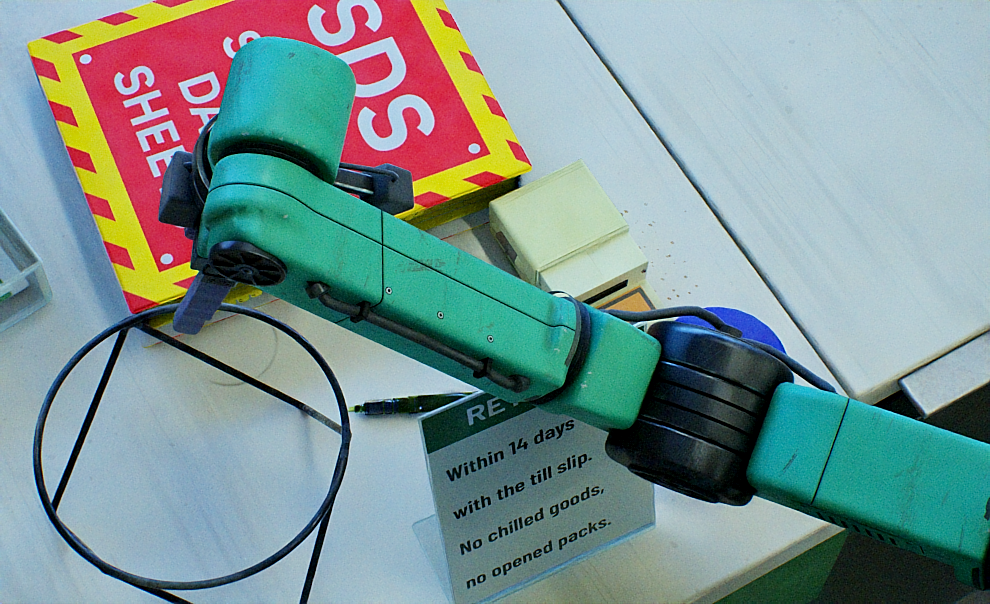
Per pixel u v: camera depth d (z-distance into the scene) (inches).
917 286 55.36
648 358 41.17
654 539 51.36
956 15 60.27
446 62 56.41
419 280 38.64
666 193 56.81
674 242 55.97
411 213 53.84
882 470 39.65
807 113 58.32
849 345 54.37
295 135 37.25
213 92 55.76
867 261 55.75
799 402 40.67
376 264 38.07
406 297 38.32
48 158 57.08
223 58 56.38
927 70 59.19
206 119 55.28
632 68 59.05
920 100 58.62
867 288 55.31
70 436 52.59
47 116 57.83
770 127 58.04
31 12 59.76
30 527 51.25
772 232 56.19
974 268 55.69
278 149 37.31
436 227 55.97
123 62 56.26
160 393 53.28
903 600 77.21
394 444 52.62
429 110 55.53
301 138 37.30
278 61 37.79
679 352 41.24
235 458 52.34
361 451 52.50
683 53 59.37
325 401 53.24
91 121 55.19
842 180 57.13
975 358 54.41
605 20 59.95
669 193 56.81
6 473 52.01
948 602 82.91
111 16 57.11
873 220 56.45
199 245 41.45
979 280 55.50
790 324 54.68
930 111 58.43
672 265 55.59
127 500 51.68
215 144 37.79
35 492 51.75
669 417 40.87
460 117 55.42
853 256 55.83
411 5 57.45
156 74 56.06
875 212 56.59
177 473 52.09
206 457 52.34
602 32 59.72
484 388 41.13
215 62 56.30
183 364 53.74
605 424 41.57
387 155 54.73
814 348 54.65
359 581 50.64
